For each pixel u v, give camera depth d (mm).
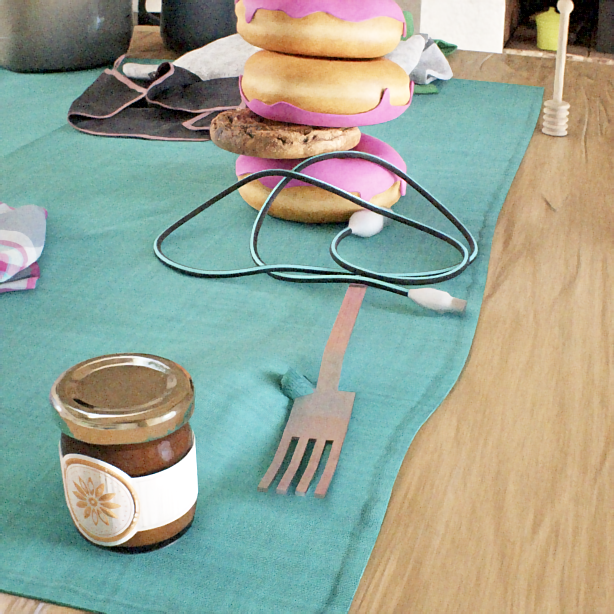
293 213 582
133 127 787
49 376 426
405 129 789
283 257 547
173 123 796
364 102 565
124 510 308
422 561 321
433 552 325
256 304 493
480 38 2692
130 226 589
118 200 632
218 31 1065
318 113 561
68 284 514
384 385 421
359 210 575
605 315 488
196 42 1063
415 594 306
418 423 395
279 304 493
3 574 307
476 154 730
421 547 327
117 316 480
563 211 625
